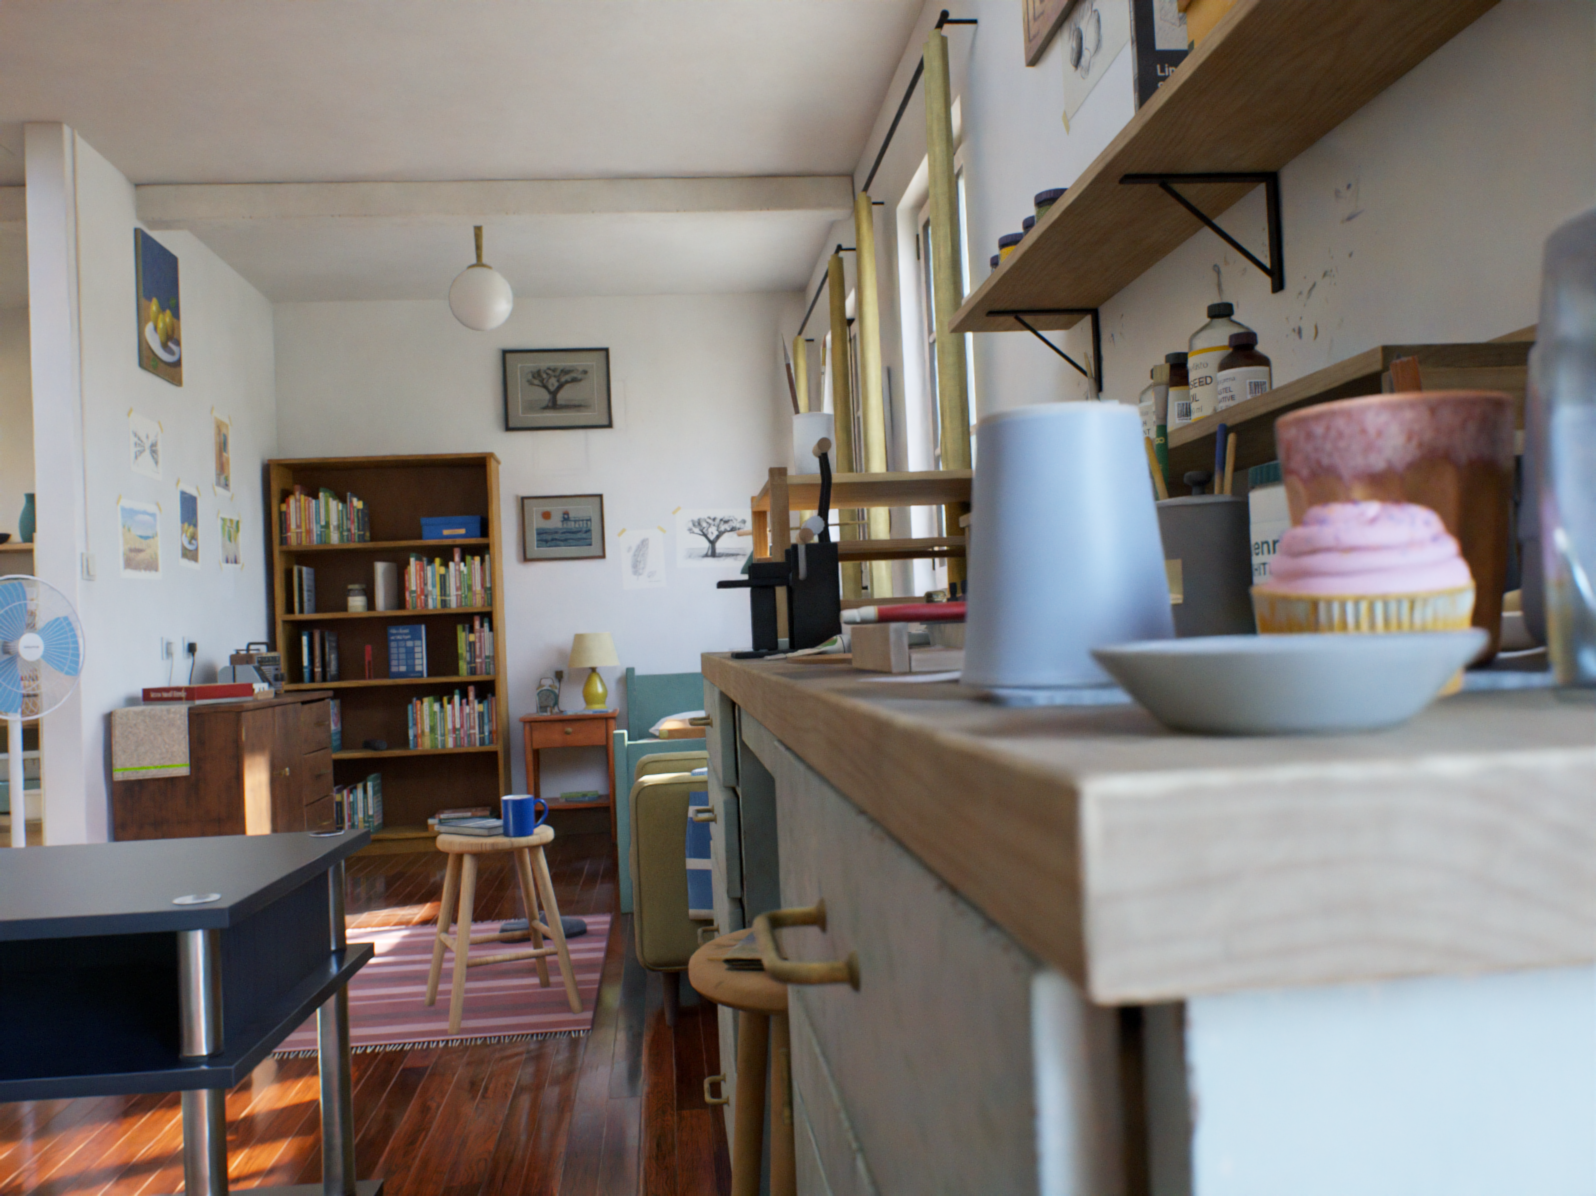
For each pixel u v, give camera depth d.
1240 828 0.239
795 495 2.817
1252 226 1.775
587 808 6.593
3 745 6.350
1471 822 0.243
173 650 4.924
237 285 5.996
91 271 4.422
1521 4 1.218
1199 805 0.239
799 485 2.629
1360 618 0.380
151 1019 1.103
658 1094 2.758
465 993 3.612
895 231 4.291
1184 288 2.008
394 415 6.584
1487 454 0.462
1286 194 1.677
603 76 4.103
